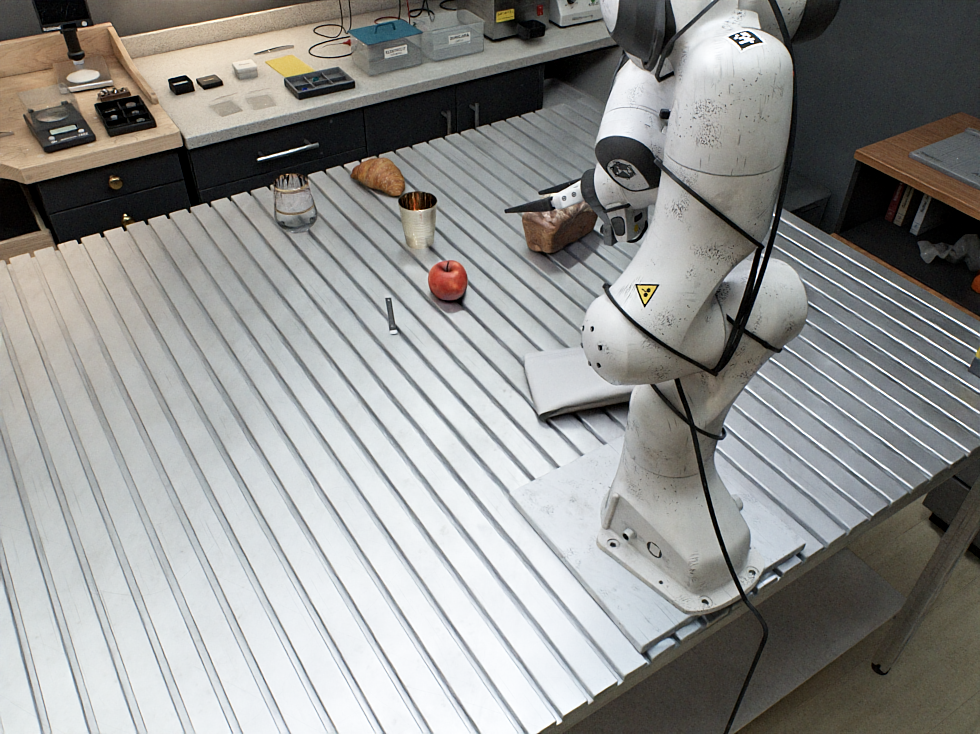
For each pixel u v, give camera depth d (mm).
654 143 1130
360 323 1488
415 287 1564
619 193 1246
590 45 2542
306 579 1074
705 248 797
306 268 1593
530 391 1340
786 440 1262
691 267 810
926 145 2249
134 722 937
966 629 2061
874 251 2326
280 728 941
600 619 1033
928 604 1775
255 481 1196
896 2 2483
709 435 960
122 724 931
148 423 1282
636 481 1031
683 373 882
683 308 826
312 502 1168
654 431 965
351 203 1773
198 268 1591
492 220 1725
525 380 1360
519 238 1675
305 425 1280
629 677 985
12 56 2234
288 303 1516
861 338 1451
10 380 1352
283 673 977
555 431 1291
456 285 1483
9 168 1895
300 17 2596
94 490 1197
